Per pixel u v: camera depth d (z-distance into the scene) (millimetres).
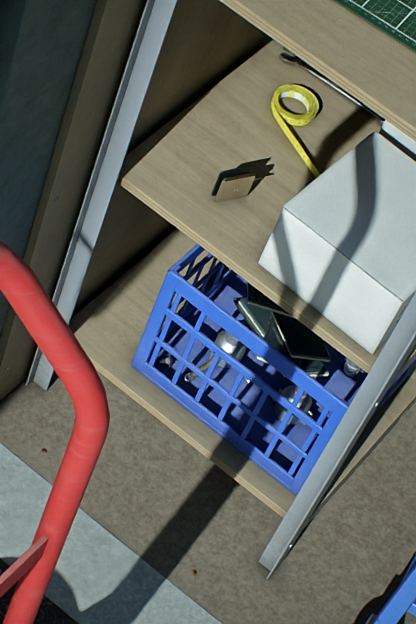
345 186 2229
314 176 2398
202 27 2289
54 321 1227
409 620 2576
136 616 2458
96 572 2485
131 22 2059
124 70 2147
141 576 2501
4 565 2458
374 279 2145
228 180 2281
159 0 2041
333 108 2495
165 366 2596
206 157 2365
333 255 2168
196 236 2275
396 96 1967
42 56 1931
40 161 2143
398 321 2211
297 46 1979
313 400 2631
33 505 2527
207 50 2370
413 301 2065
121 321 2637
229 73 2526
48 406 2646
